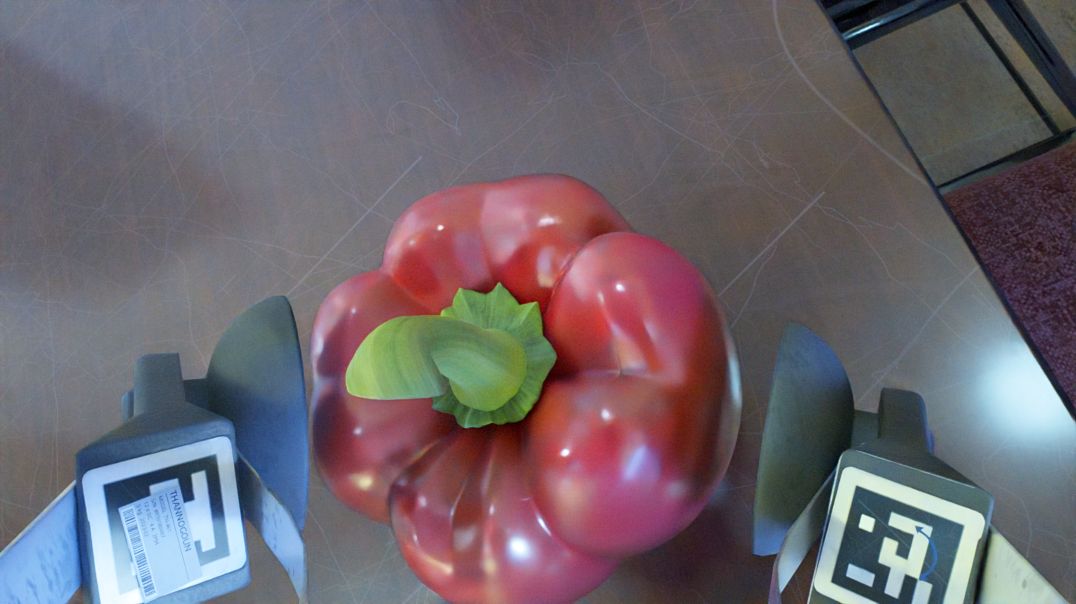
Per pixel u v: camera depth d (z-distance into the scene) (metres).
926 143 0.991
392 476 0.155
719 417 0.154
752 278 0.228
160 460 0.109
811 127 0.235
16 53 0.379
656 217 0.243
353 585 0.240
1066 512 0.186
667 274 0.147
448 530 0.146
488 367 0.148
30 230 0.337
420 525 0.146
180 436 0.111
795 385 0.135
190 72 0.334
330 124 0.299
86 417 0.296
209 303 0.292
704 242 0.236
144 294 0.304
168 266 0.305
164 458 0.110
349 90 0.301
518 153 0.267
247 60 0.324
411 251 0.164
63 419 0.299
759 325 0.223
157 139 0.328
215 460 0.114
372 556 0.241
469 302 0.163
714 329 0.152
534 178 0.165
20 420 0.306
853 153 0.229
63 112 0.354
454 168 0.274
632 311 0.143
